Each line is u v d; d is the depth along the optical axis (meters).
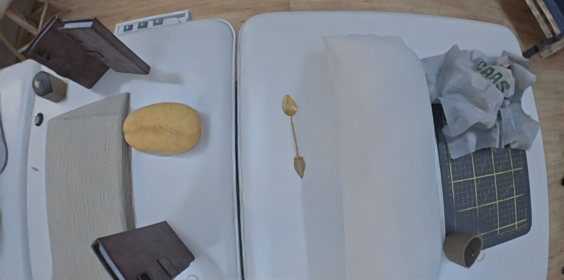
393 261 0.241
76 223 0.340
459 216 0.361
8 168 0.377
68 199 0.346
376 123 0.264
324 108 0.397
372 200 0.260
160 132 0.348
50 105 0.402
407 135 0.258
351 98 0.289
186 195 0.373
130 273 0.213
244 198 0.384
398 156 0.256
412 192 0.243
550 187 0.964
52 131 0.373
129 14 1.143
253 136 0.393
